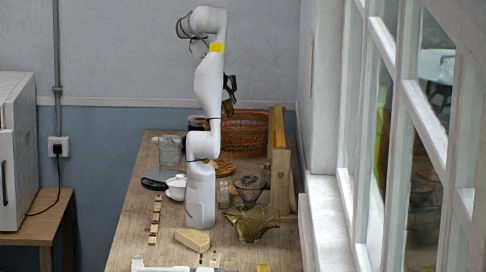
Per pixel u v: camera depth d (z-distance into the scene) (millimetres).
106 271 3261
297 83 4520
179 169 4125
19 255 4787
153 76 4513
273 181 3619
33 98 4445
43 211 4404
